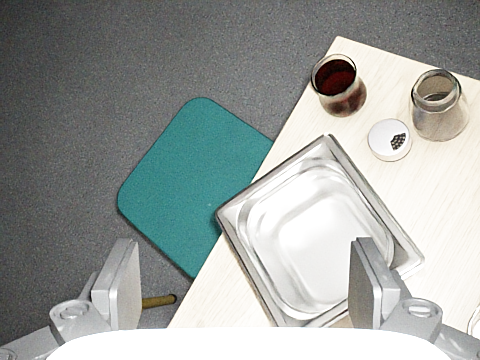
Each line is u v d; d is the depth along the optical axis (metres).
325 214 0.698
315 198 0.700
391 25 1.575
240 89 1.696
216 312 0.713
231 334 0.141
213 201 1.089
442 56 1.494
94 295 0.171
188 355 0.131
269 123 1.624
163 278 1.599
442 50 1.499
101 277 0.179
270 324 0.683
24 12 2.148
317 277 0.678
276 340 0.137
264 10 1.750
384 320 0.170
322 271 0.678
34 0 2.148
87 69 1.950
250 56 1.718
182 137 1.161
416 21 1.551
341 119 0.730
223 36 1.779
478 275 0.617
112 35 1.955
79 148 1.858
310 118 0.747
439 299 0.624
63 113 1.929
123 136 1.806
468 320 0.608
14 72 2.073
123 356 0.132
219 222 0.641
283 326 0.575
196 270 1.057
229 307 0.709
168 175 1.145
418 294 0.633
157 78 1.827
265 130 1.622
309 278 0.681
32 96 2.006
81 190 1.802
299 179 0.649
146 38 1.895
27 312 1.734
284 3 1.730
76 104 1.920
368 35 1.592
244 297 0.706
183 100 1.762
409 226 0.658
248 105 1.668
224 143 1.119
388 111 0.710
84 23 2.020
